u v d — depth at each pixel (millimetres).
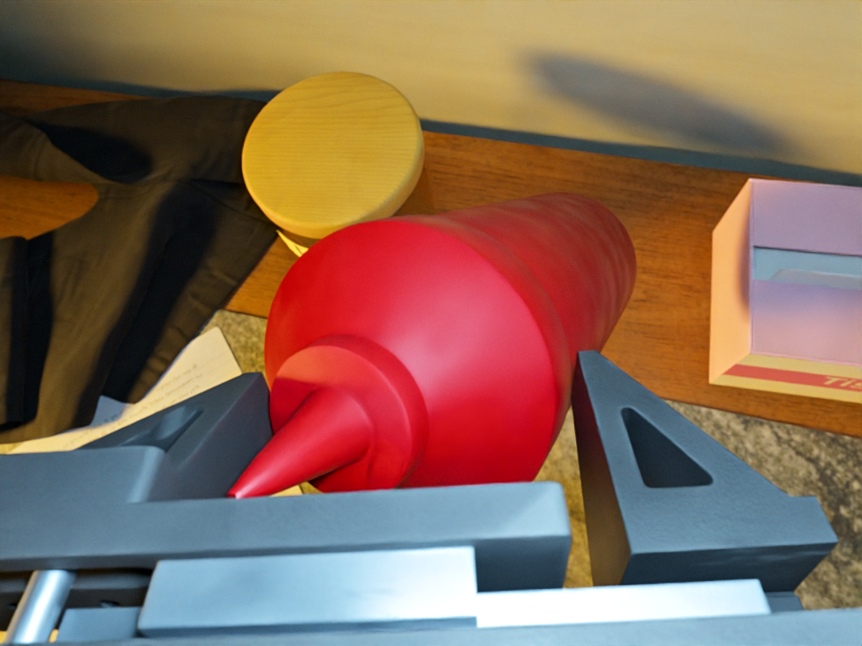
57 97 554
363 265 131
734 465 102
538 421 128
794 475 366
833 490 360
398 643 63
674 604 70
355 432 115
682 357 401
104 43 523
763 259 365
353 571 71
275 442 105
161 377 442
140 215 471
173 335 450
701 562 95
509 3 381
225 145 494
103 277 471
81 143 520
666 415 111
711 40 370
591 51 401
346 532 72
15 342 450
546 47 408
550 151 466
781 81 386
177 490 88
